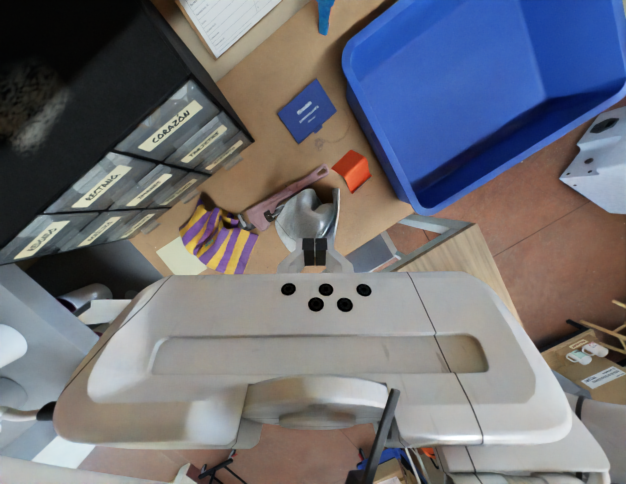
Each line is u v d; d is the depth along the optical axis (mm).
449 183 434
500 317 89
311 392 58
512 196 1376
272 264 530
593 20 333
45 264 582
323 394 58
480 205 1389
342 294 101
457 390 69
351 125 447
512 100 436
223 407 63
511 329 85
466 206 1389
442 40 406
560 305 1609
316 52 411
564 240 1466
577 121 354
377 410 66
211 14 298
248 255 518
